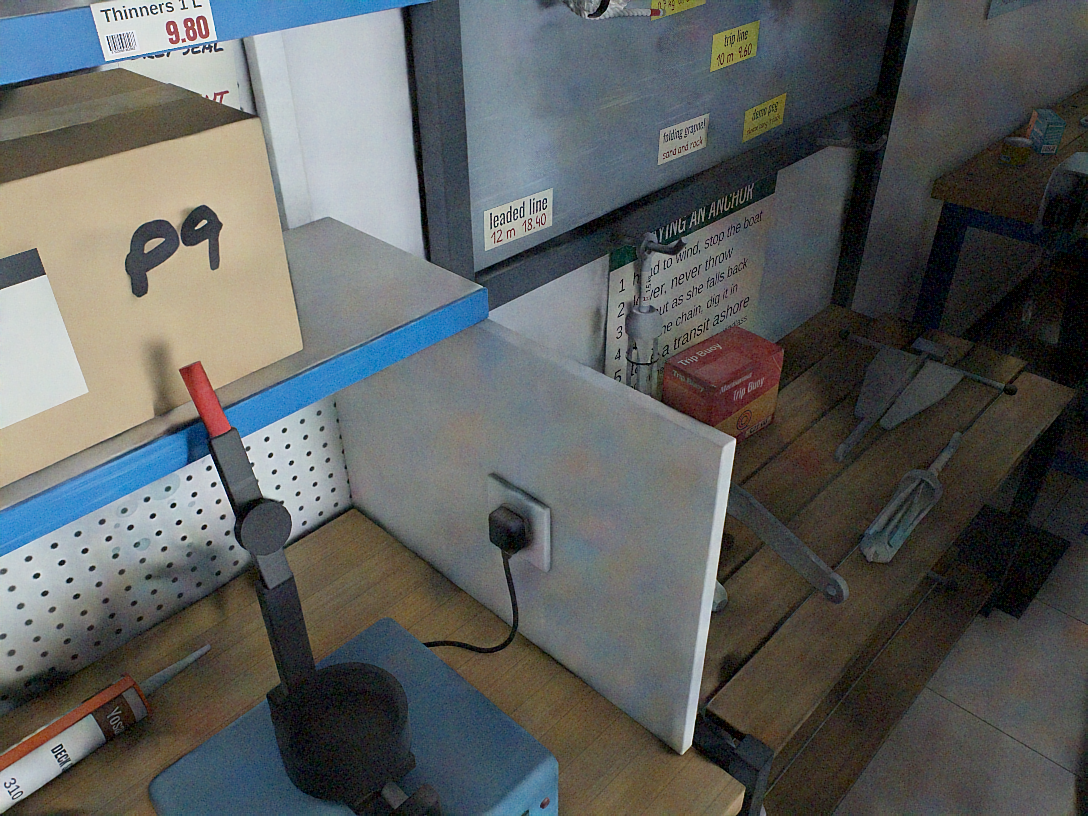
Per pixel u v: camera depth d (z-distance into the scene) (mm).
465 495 971
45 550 904
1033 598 2247
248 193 635
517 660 986
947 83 2160
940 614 2035
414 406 967
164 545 1008
